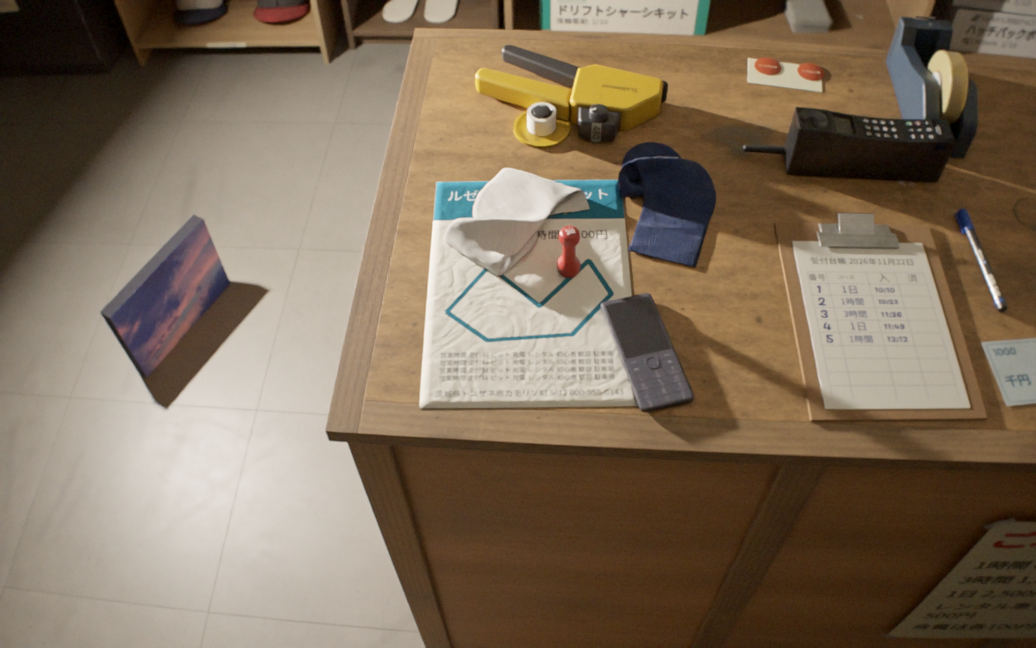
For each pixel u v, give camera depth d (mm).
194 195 2309
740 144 1074
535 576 1194
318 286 2131
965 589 1127
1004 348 903
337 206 2275
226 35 2569
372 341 918
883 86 1137
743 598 1192
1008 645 1363
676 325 925
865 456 837
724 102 1118
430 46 1187
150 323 1927
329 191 2306
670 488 955
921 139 989
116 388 1975
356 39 2639
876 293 941
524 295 948
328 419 867
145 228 2247
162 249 1904
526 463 929
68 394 1966
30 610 1679
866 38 2499
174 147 2416
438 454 926
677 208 1012
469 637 1446
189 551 1755
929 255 971
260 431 1911
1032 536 986
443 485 984
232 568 1736
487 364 900
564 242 917
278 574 1729
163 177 2350
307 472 1855
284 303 2104
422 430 860
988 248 981
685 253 974
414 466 952
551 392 881
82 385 1980
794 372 891
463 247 964
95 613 1678
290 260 2177
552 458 916
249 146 2409
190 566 1737
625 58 1168
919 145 990
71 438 1902
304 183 2324
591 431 857
